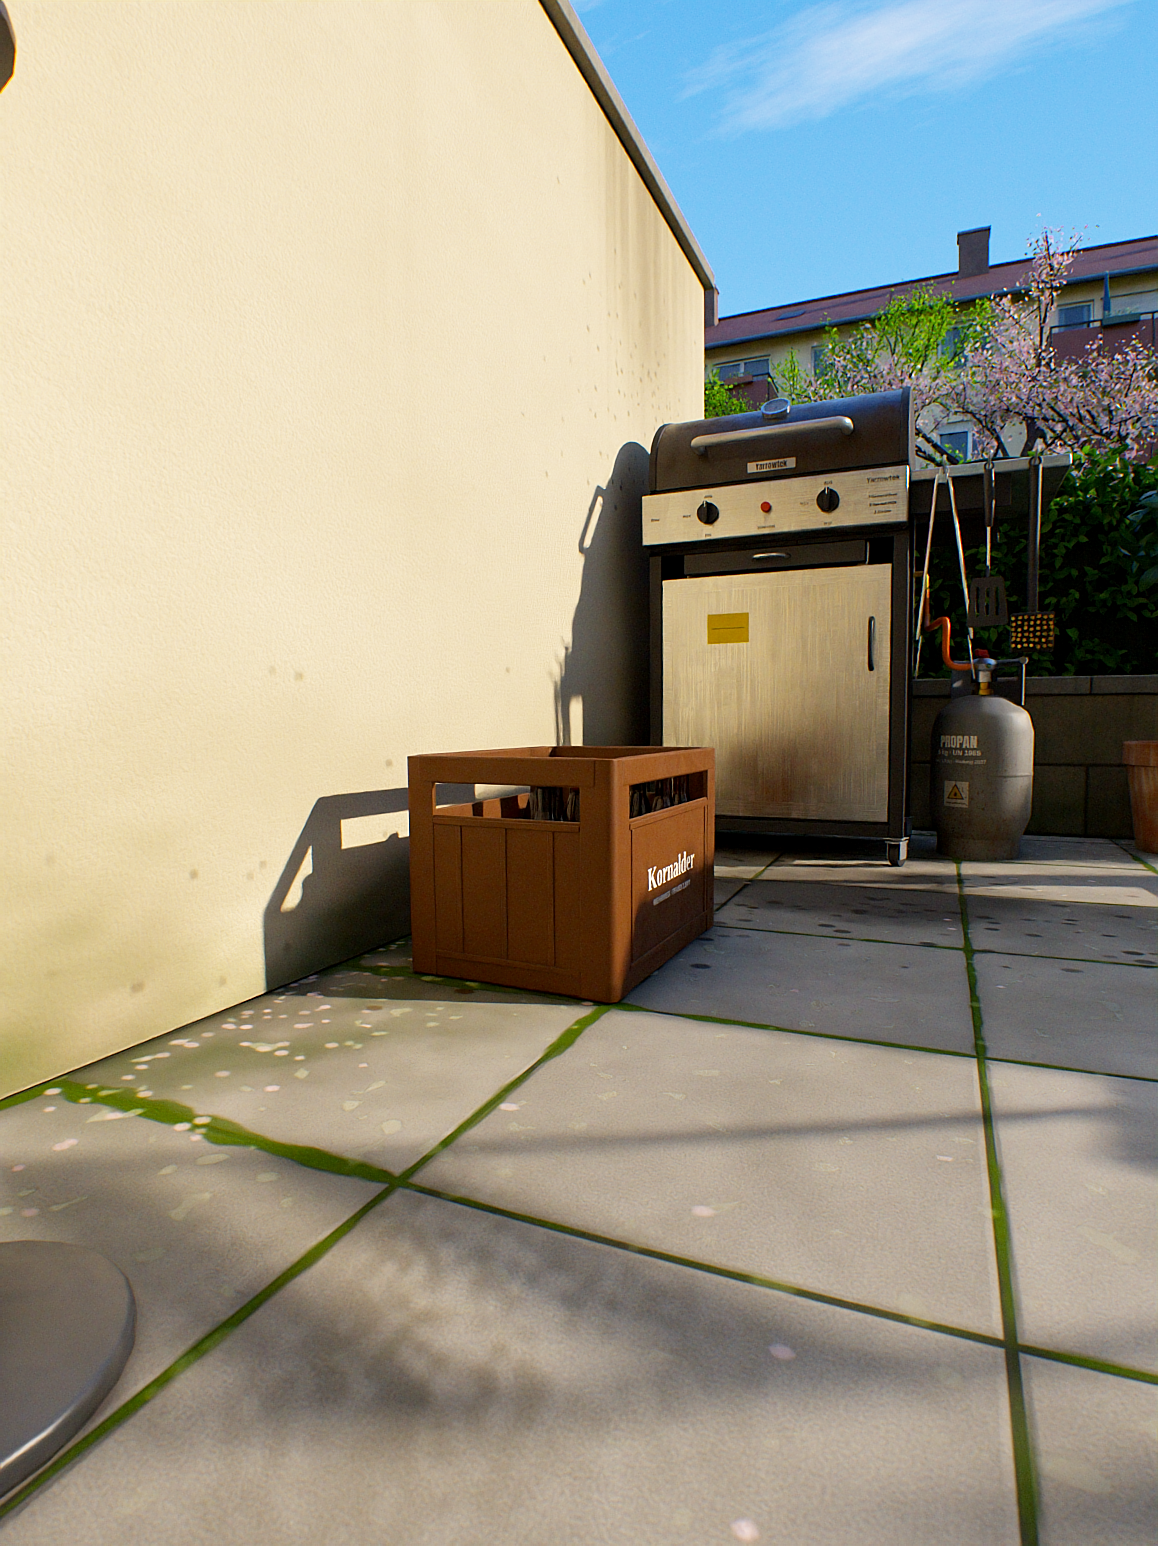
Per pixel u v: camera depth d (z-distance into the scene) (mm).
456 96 1299
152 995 833
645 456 2173
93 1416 372
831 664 1805
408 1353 415
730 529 1825
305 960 1039
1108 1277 463
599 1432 367
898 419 1723
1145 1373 391
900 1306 446
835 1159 601
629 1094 712
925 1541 311
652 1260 489
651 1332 430
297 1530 318
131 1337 406
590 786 923
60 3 703
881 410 1748
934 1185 564
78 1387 364
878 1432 364
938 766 1918
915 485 1711
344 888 1107
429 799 1026
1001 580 1591
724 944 1188
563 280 1686
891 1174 579
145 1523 319
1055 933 1223
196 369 862
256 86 918
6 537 688
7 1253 452
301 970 1033
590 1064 776
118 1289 430
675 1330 431
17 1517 319
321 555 1049
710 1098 703
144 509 811
